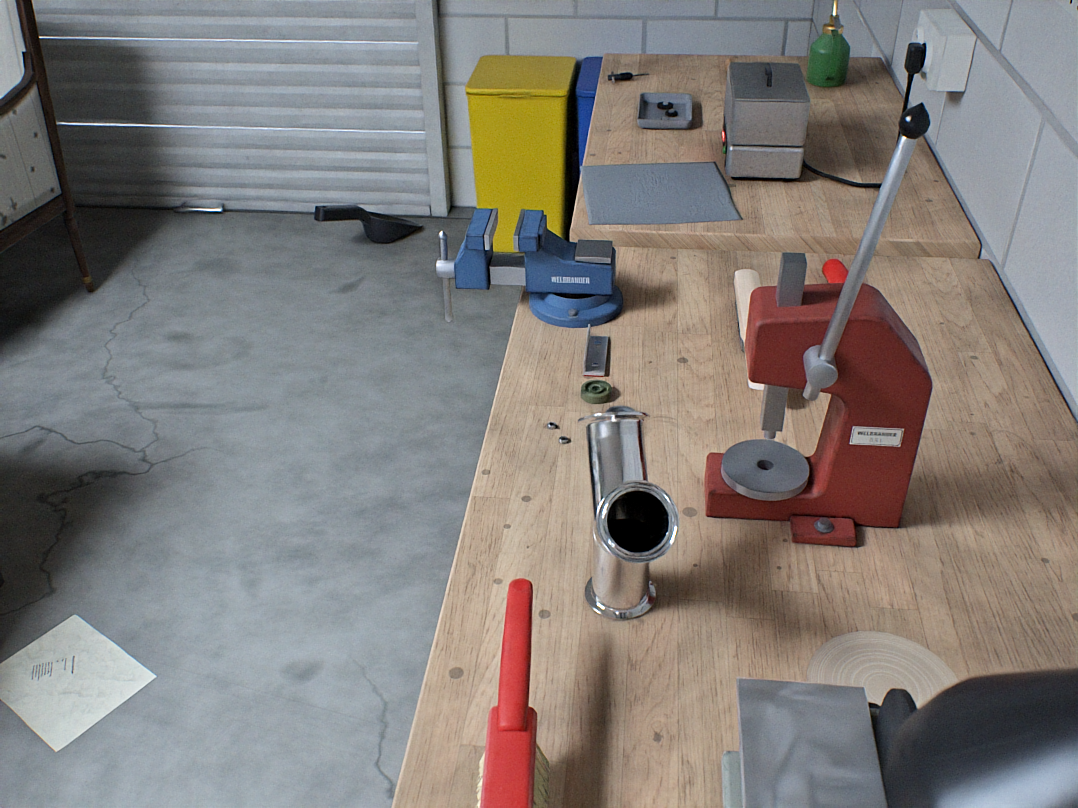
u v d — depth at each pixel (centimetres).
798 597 92.8
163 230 366.1
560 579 95.2
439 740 81.0
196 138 366.0
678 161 176.2
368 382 284.6
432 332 305.8
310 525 236.8
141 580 223.2
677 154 178.8
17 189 290.6
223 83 354.8
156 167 374.9
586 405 117.8
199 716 193.5
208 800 179.0
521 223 130.7
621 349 127.4
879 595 92.8
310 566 225.8
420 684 198.8
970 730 35.5
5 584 222.9
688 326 131.6
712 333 130.1
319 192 373.3
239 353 298.1
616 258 147.3
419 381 284.6
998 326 130.3
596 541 88.2
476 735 81.3
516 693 75.9
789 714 70.5
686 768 78.5
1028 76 134.7
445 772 78.6
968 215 157.7
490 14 338.1
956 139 165.3
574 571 96.0
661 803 76.1
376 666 202.6
